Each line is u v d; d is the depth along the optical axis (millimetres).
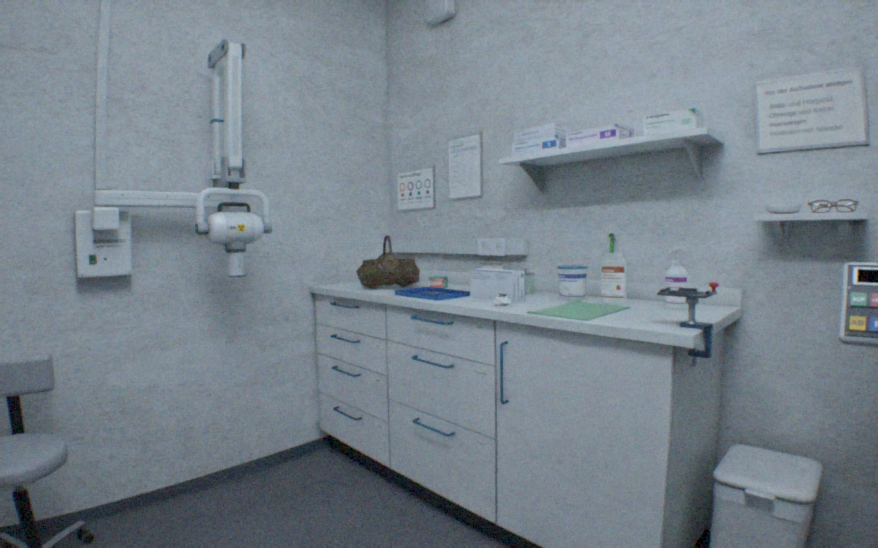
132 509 1793
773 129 1363
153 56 1847
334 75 2483
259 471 2196
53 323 1619
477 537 1684
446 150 2406
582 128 1853
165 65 1884
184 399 1972
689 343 1087
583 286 1712
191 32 1952
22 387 1396
